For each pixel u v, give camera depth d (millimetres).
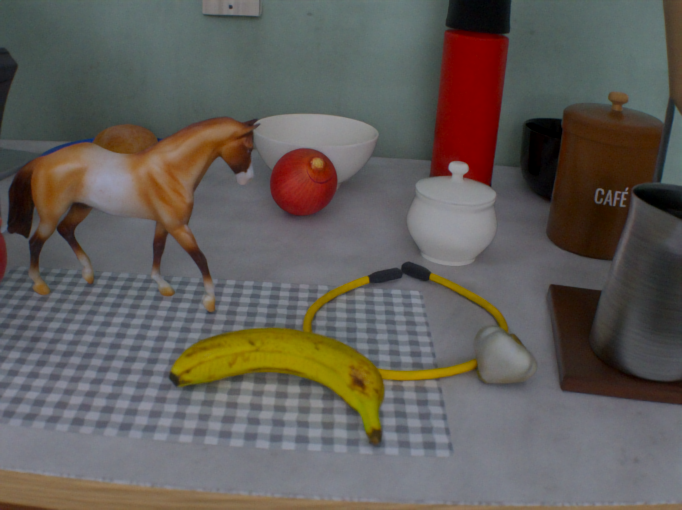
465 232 711
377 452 472
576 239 779
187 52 1035
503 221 861
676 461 471
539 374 567
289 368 529
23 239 739
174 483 434
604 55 1025
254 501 432
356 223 828
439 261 741
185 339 583
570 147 763
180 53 1036
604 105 778
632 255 530
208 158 586
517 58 1030
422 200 724
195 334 591
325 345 529
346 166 871
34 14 1013
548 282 718
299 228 805
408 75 1044
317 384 537
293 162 794
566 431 501
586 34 1014
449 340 608
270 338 534
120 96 1060
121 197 580
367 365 516
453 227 710
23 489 434
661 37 1011
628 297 533
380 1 1004
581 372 545
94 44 1031
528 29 1014
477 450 480
